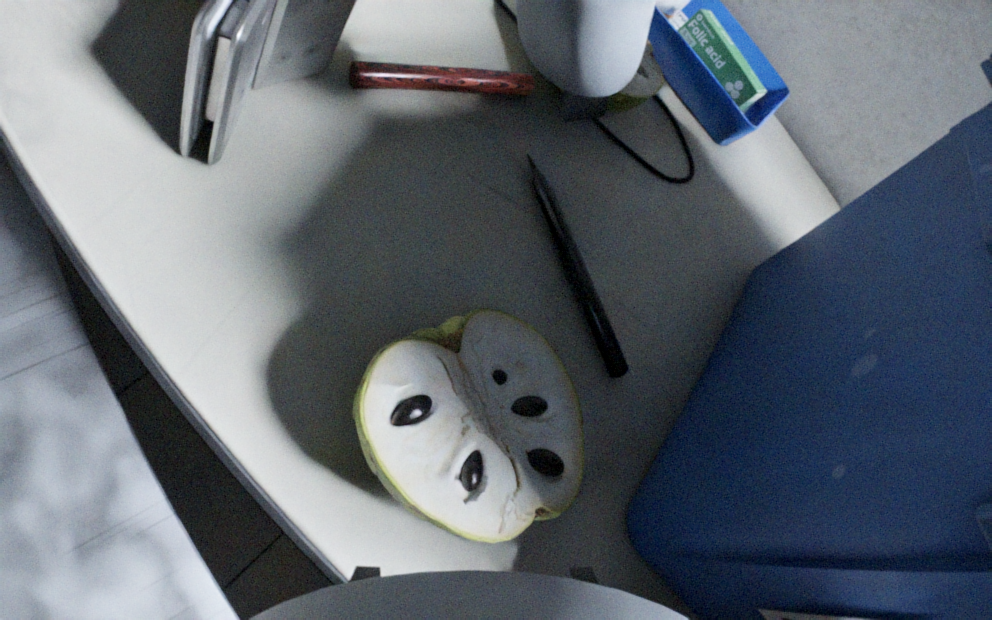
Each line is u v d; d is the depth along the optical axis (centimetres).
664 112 48.3
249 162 26.4
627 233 39.0
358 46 32.7
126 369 96.0
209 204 24.6
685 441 31.0
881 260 27.5
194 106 21.8
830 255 34.0
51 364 25.2
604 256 36.9
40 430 23.9
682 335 38.3
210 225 24.3
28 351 24.7
